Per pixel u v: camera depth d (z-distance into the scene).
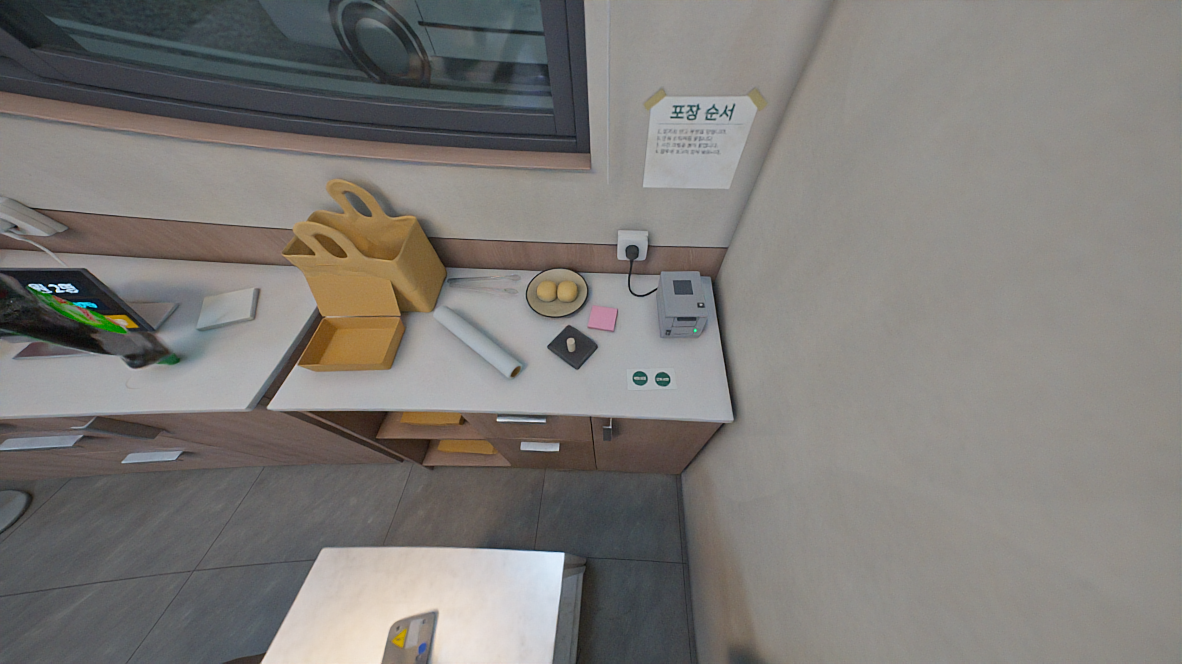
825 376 0.549
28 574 1.519
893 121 0.451
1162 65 0.267
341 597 0.687
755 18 0.617
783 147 0.722
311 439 1.247
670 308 0.920
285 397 0.912
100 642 1.408
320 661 0.648
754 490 0.803
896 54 0.460
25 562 1.538
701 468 1.259
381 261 0.876
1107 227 0.275
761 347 0.779
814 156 0.609
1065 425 0.289
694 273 0.987
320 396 0.913
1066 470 0.290
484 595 0.681
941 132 0.389
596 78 0.689
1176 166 0.255
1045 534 0.303
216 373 0.982
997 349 0.327
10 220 1.050
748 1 0.601
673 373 0.948
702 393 0.918
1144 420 0.259
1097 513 0.278
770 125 0.751
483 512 1.549
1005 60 0.345
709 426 0.990
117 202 1.022
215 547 1.519
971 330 0.346
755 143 0.781
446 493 1.589
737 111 0.728
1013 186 0.325
